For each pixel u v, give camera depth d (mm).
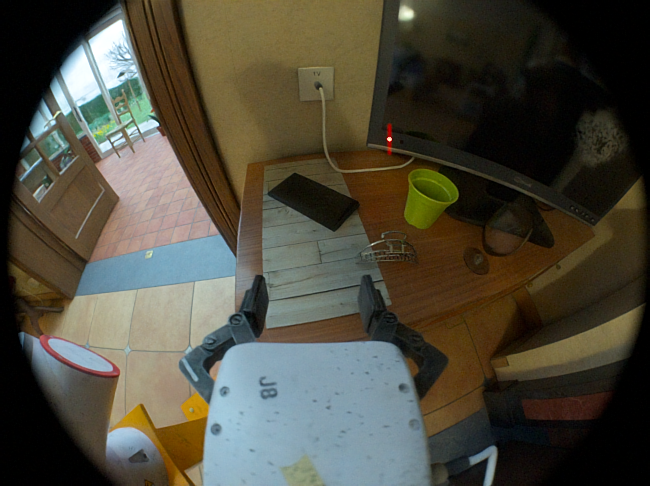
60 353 81
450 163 353
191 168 447
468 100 244
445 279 300
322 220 350
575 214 298
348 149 534
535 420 335
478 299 280
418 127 317
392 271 309
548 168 262
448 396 644
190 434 274
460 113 267
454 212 368
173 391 617
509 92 200
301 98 387
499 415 492
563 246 346
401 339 115
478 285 292
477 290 287
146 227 1161
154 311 824
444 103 264
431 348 109
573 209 292
